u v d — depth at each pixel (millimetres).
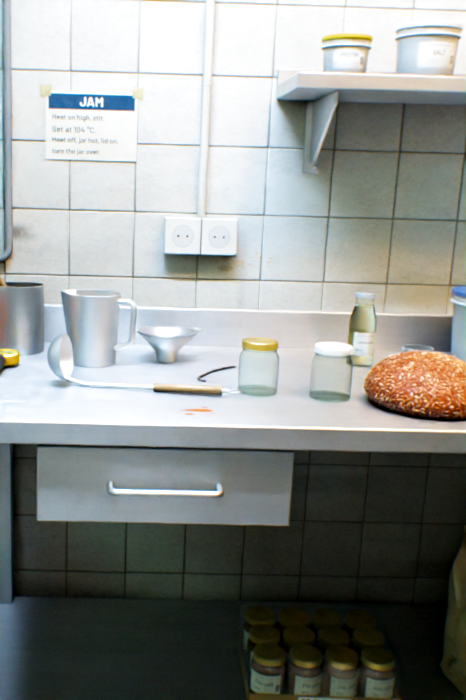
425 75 1657
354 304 1950
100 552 2089
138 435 1307
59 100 1832
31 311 1768
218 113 1846
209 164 1871
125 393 1486
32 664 1781
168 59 1818
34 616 1978
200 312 1927
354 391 1549
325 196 1891
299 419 1351
